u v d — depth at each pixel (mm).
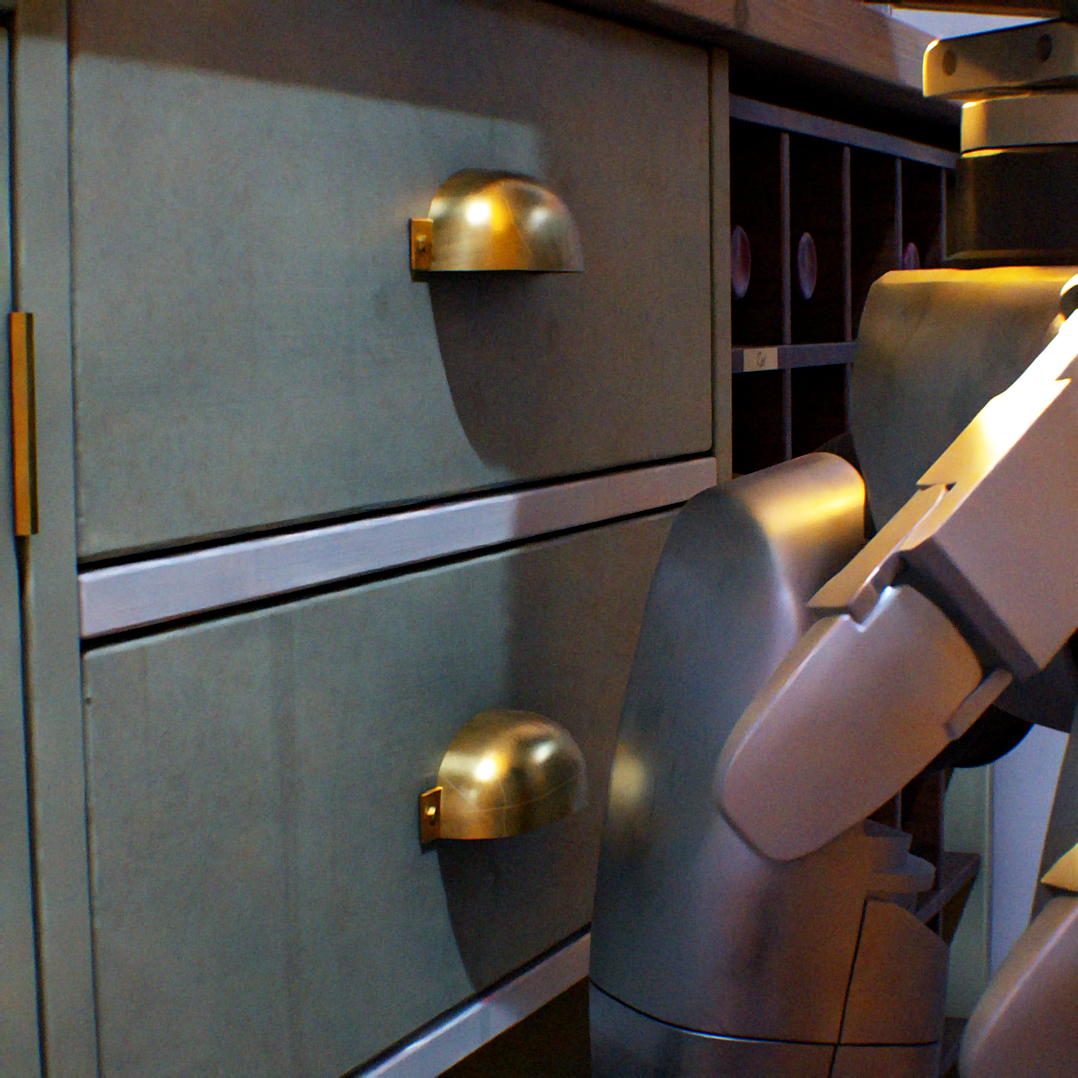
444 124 764
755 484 727
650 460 951
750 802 338
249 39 647
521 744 784
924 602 344
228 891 649
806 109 1344
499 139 804
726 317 1026
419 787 759
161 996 618
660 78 947
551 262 776
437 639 769
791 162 1226
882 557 346
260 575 660
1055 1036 350
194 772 632
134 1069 606
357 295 711
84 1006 582
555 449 856
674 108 963
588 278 881
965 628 346
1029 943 356
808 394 1234
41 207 558
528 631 838
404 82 736
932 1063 736
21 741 558
